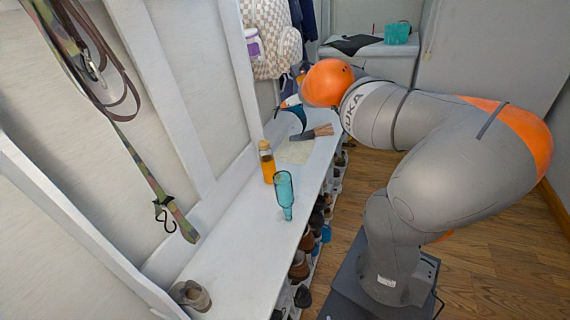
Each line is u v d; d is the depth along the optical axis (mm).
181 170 821
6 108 421
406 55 1745
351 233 1466
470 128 305
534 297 1090
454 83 1638
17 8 397
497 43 1427
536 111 1552
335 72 560
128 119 557
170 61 719
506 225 1392
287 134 1532
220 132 989
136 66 606
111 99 580
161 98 678
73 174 529
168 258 786
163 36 686
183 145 778
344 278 924
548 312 1039
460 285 1166
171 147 768
